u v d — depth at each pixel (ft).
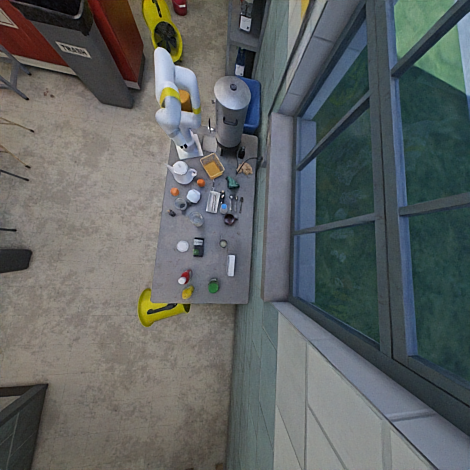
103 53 4.351
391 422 0.747
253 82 4.207
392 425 0.743
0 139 5.114
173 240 3.419
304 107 2.582
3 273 4.746
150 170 5.842
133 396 4.978
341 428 0.990
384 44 1.266
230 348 5.646
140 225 5.571
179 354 5.337
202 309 5.625
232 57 6.481
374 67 1.335
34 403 4.321
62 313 4.892
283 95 2.583
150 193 5.752
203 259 3.486
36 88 5.470
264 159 3.002
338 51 1.850
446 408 0.780
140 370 5.088
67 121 5.528
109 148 5.674
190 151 3.615
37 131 5.328
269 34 4.009
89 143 5.575
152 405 5.040
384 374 1.057
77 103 5.652
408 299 1.003
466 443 0.679
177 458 5.001
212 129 3.300
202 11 7.004
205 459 5.132
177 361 5.303
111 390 4.895
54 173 5.278
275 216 2.626
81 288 5.053
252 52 6.684
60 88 5.607
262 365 2.498
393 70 1.184
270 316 2.338
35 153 5.245
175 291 3.313
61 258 5.047
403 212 1.042
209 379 5.414
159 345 5.262
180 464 4.998
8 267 4.361
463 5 0.851
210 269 3.489
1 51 5.075
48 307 4.847
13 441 3.913
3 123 4.779
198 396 5.298
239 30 5.042
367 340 1.242
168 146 6.061
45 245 5.010
